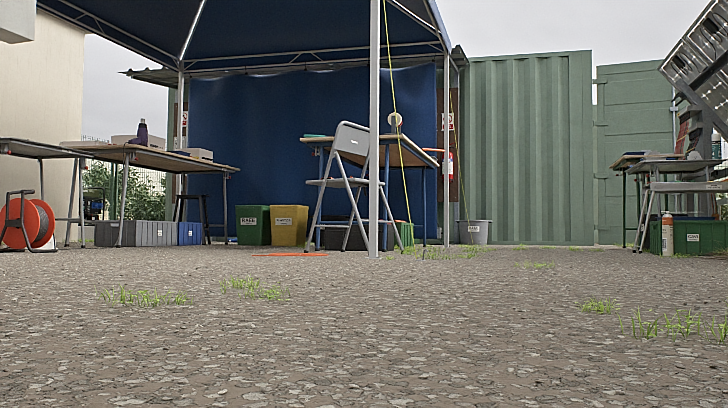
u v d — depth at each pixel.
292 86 6.359
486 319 0.861
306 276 1.699
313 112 6.305
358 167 5.675
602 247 6.423
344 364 0.556
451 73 8.065
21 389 0.456
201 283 1.432
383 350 0.625
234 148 6.523
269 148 6.385
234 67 6.557
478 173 7.922
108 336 0.693
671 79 6.105
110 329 0.743
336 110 6.207
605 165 7.500
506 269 2.132
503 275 1.811
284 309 0.955
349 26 5.997
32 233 3.303
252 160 6.468
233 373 0.516
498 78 7.921
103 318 0.836
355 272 1.896
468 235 7.102
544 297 1.174
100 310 0.921
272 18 6.032
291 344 0.654
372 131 3.031
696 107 5.342
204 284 1.405
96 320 0.817
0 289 1.236
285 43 6.341
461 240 7.199
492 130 7.875
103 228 4.947
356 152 3.839
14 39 1.234
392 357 0.589
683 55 5.494
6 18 1.176
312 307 0.979
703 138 5.314
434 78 5.985
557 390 0.468
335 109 6.210
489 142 7.871
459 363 0.564
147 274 1.721
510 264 2.502
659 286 1.452
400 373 0.522
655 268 2.273
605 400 0.440
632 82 7.417
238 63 6.610
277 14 5.978
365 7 5.777
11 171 6.089
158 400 0.431
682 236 3.847
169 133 9.108
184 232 5.618
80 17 5.190
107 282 1.435
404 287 1.372
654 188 4.197
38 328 0.744
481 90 7.965
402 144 4.207
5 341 0.654
